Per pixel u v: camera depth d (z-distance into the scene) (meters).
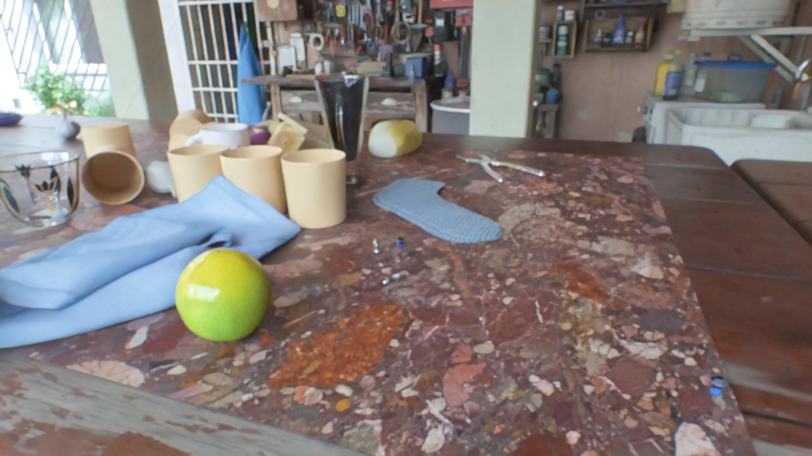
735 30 2.214
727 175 0.811
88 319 0.400
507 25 1.516
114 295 0.420
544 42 3.225
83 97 5.896
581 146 1.038
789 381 0.336
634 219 0.624
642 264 0.503
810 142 1.738
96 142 0.854
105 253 0.449
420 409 0.314
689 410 0.309
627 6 2.986
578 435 0.291
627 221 0.618
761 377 0.340
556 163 0.899
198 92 4.411
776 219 0.619
